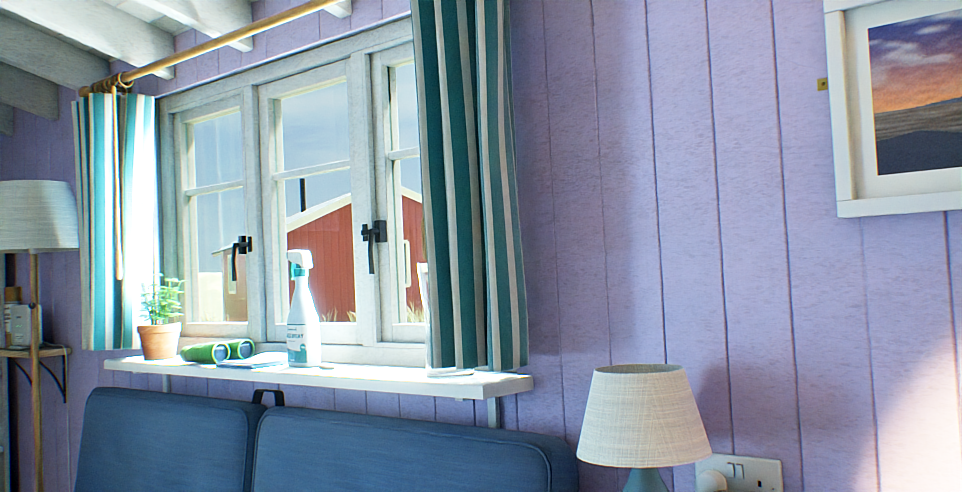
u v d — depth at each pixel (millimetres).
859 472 1307
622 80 1585
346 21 2099
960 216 1219
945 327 1230
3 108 3425
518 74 1745
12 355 3078
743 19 1431
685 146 1499
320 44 2198
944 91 1226
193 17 2238
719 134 1458
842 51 1306
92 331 2533
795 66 1373
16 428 3415
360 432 1837
